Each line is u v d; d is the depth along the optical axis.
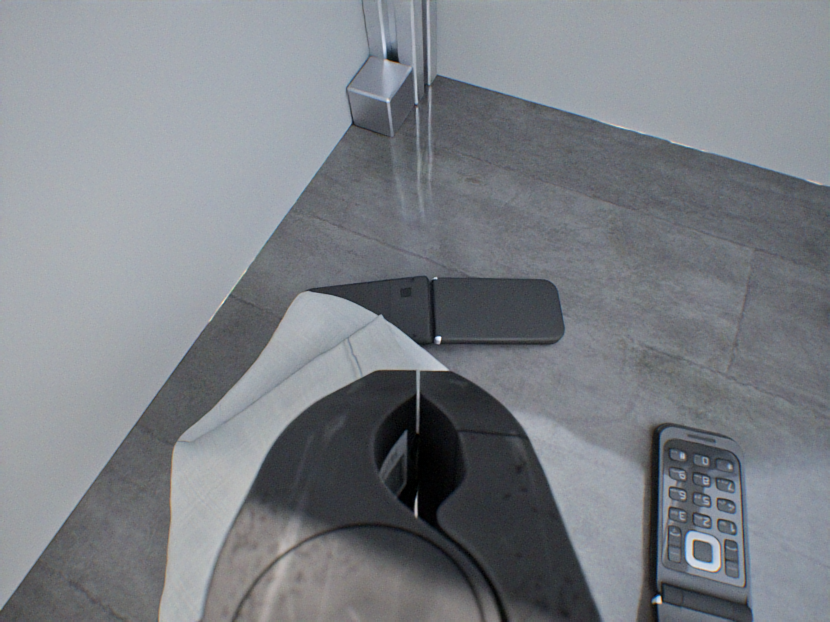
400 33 0.328
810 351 0.274
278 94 0.279
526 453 0.104
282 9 0.256
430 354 0.285
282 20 0.259
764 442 0.254
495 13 0.326
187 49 0.211
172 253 0.250
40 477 0.227
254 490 0.092
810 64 0.269
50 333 0.203
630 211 0.324
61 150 0.178
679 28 0.283
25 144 0.166
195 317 0.288
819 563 0.228
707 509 0.233
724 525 0.229
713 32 0.277
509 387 0.274
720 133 0.327
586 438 0.259
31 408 0.209
